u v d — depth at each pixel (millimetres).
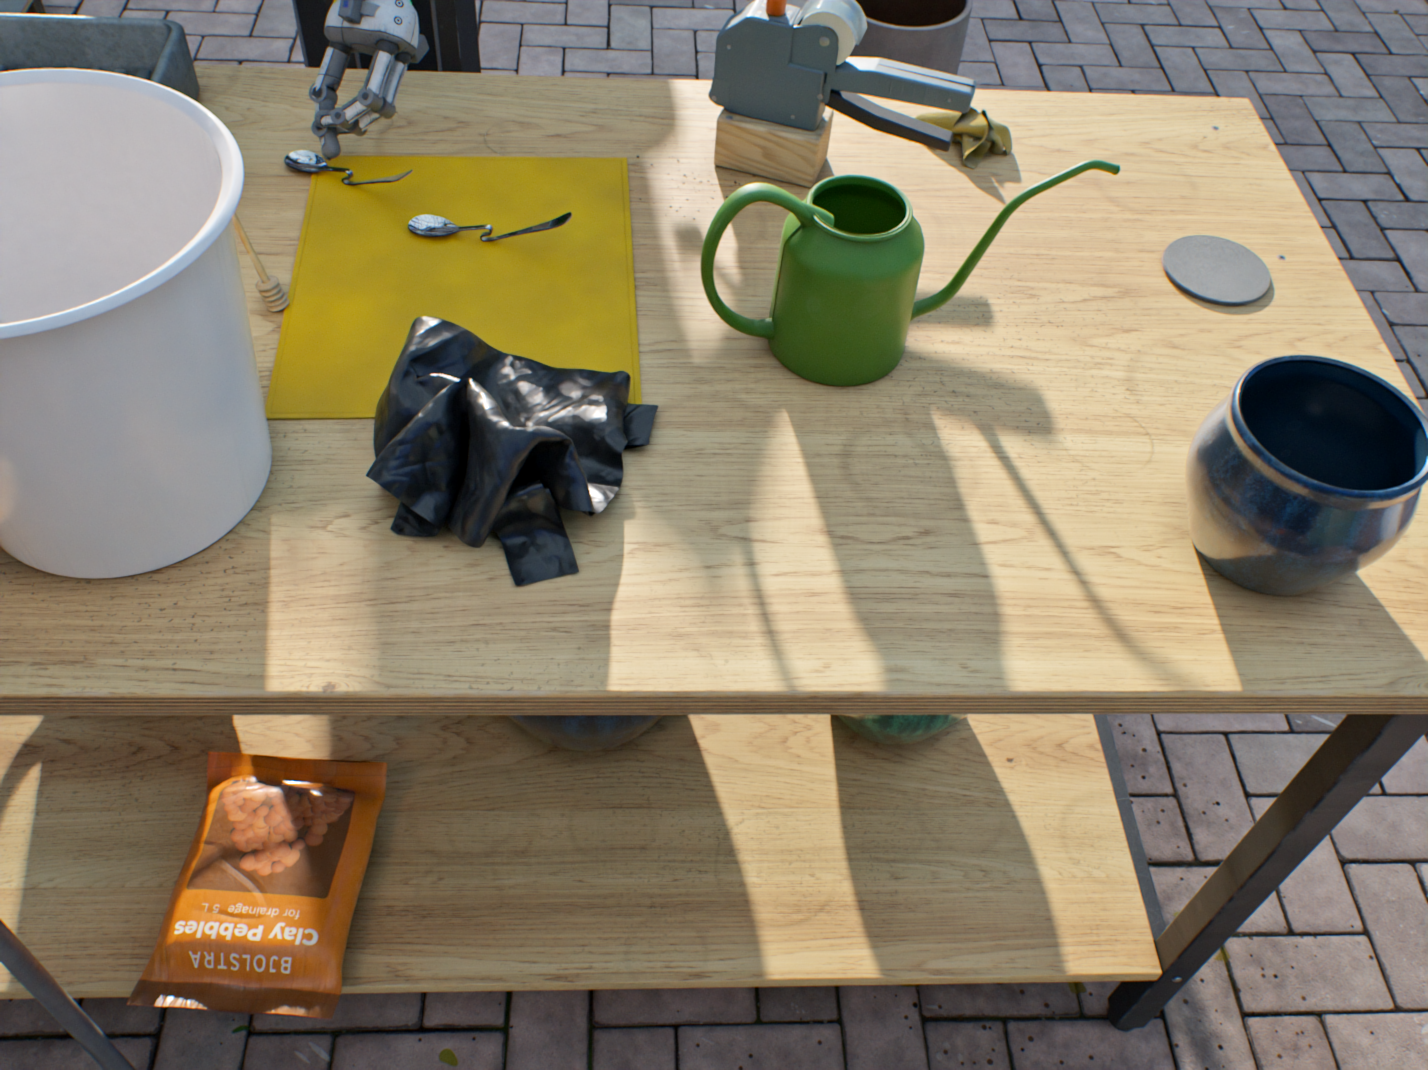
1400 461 963
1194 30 3284
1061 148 1366
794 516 1012
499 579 956
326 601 934
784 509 1017
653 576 966
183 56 1279
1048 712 938
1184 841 1808
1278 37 3284
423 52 1300
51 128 904
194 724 1608
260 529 973
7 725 1592
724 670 916
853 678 918
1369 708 951
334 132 1244
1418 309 2606
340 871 1419
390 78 1232
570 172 1284
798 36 1192
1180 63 3174
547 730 1496
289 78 1364
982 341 1159
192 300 805
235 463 933
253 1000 1350
